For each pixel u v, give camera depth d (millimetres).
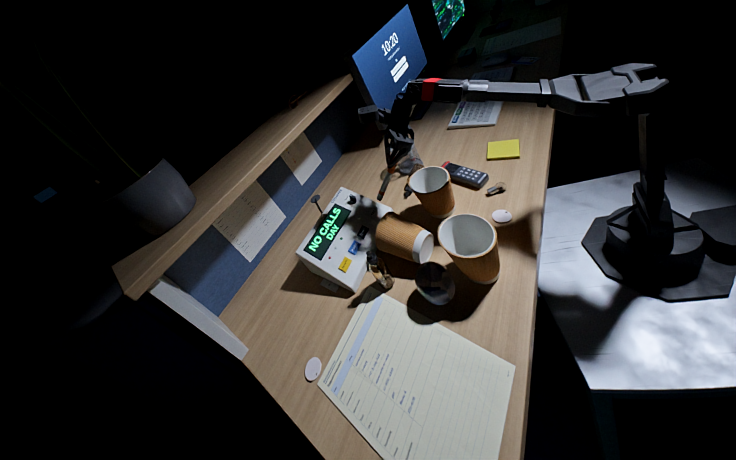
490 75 1144
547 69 1019
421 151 983
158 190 600
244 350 680
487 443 392
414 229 633
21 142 3836
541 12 1441
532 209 622
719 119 1338
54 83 535
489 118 929
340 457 455
